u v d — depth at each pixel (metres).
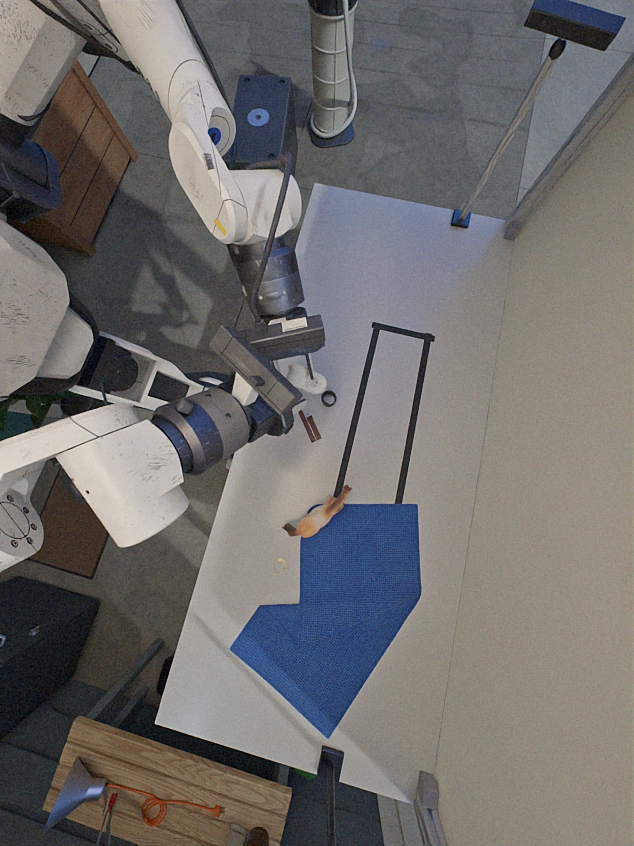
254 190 0.283
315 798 1.165
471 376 0.804
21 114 0.319
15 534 0.195
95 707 1.012
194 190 0.283
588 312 0.522
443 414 0.787
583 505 0.441
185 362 1.641
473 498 0.747
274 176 0.304
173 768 0.921
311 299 0.853
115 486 0.206
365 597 0.701
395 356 0.818
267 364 0.291
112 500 0.207
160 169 1.877
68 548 1.468
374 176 1.844
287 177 0.229
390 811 1.180
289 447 0.777
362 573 0.717
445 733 0.638
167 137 1.922
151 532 0.219
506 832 0.438
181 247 1.773
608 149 0.570
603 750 0.340
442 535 0.732
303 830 1.055
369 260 0.873
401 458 0.768
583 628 0.397
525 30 2.041
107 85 2.008
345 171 1.854
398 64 2.004
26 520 0.212
